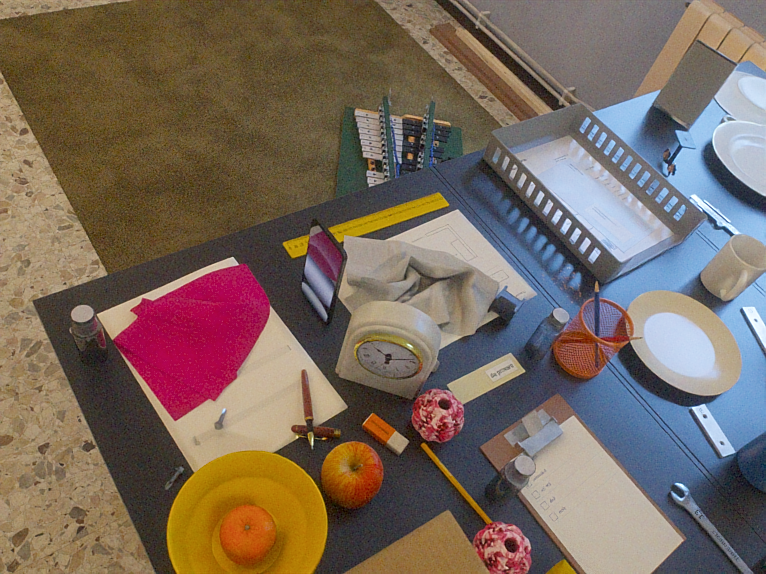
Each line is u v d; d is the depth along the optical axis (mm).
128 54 2390
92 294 895
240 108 2341
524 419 891
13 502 1425
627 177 1283
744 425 992
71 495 1458
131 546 1421
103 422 793
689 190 1322
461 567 668
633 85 2423
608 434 932
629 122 1426
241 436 816
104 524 1436
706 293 1150
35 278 1768
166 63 2404
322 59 2616
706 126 1482
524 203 1193
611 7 2383
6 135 2052
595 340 910
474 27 2961
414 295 1008
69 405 1579
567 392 961
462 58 2824
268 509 765
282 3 2805
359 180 2218
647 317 1074
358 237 1054
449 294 1012
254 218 2043
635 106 1470
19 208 1896
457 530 691
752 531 886
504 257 1100
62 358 831
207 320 873
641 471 906
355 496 749
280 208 2091
